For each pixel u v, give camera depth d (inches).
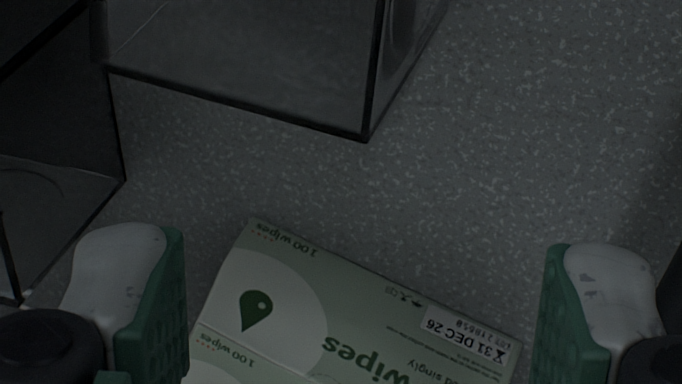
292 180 16.10
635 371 4.87
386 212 15.86
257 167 16.19
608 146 14.08
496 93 14.20
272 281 15.87
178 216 17.26
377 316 15.95
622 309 5.29
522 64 13.85
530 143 14.44
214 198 16.80
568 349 5.17
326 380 14.87
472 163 14.92
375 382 15.11
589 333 5.17
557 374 5.40
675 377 4.81
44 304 19.55
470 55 14.02
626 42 13.22
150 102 16.17
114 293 5.26
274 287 15.79
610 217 14.66
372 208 15.90
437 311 16.32
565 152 14.34
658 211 14.36
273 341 15.12
